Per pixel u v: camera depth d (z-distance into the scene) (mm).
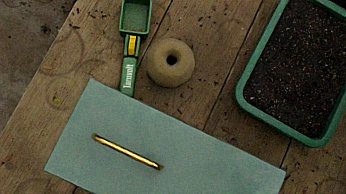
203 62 543
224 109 536
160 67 464
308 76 510
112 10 540
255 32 558
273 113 497
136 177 365
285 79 501
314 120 502
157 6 548
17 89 1384
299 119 501
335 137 548
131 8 539
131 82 505
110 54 530
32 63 1404
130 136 370
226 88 541
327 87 510
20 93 1383
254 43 556
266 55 507
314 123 502
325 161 541
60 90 515
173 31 545
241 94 485
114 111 372
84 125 367
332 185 537
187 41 545
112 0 542
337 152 545
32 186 493
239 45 553
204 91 537
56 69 519
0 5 1423
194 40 547
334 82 512
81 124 366
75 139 364
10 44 1405
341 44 519
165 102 529
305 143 485
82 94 371
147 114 375
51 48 523
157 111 376
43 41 1420
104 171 362
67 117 511
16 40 1410
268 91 501
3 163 491
